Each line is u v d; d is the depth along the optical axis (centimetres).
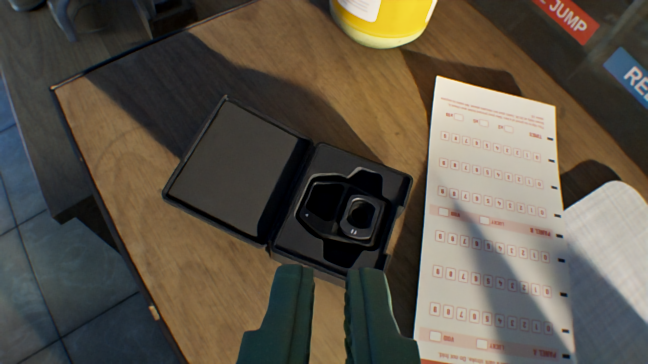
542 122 23.9
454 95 24.2
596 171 23.3
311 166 19.8
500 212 20.9
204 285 18.0
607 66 22.5
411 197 21.1
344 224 18.4
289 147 20.2
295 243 17.9
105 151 20.5
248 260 18.7
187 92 22.8
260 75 23.8
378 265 17.8
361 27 23.2
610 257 20.2
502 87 25.5
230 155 19.0
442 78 24.4
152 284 17.7
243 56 24.4
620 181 23.1
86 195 40.0
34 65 47.0
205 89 23.0
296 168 20.0
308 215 18.8
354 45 25.8
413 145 22.6
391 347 8.1
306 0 27.4
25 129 42.7
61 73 46.8
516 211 21.0
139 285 17.6
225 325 17.3
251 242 17.7
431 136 23.0
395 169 20.1
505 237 20.2
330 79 24.2
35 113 43.8
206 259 18.5
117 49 49.3
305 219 18.7
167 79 23.1
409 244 19.9
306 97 23.4
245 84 23.4
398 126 23.1
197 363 16.4
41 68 46.9
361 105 23.6
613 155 24.0
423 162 22.2
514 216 20.8
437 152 22.5
